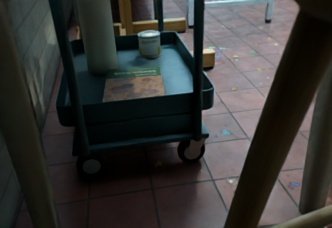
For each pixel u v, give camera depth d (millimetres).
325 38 246
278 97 281
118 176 866
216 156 918
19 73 484
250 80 1326
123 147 797
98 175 874
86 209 775
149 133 808
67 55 665
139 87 851
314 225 438
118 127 786
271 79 1323
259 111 1116
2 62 461
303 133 996
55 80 1415
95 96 890
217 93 1244
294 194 788
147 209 764
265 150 307
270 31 1839
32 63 1101
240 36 1801
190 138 816
